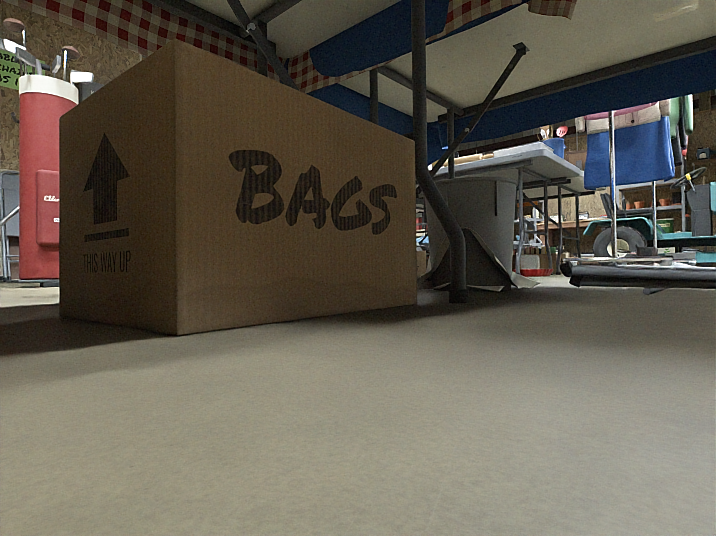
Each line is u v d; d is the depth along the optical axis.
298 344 0.321
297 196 0.482
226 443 0.138
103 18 0.940
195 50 0.388
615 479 0.111
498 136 1.682
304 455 0.128
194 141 0.385
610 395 0.184
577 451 0.129
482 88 1.523
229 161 0.414
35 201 1.794
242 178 0.425
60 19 0.881
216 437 0.143
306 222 0.493
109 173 0.457
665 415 0.159
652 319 0.444
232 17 1.078
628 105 1.392
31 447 0.137
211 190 0.398
